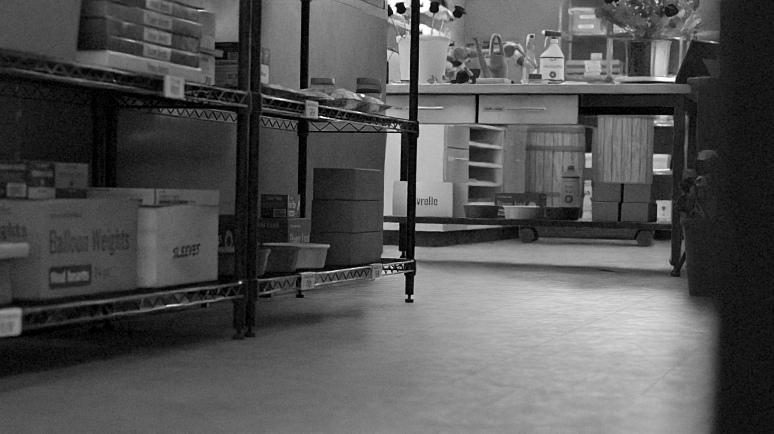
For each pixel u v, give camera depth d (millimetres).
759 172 256
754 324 257
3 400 2181
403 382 2485
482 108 6509
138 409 2121
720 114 258
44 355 2766
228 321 3552
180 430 1946
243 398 2255
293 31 4450
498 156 10027
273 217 3942
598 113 6867
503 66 6794
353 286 4950
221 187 3986
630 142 9579
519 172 10424
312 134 4622
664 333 3481
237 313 3122
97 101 3206
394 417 2097
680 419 2136
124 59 2635
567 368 2736
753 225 256
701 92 261
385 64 5291
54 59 2377
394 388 2406
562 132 9658
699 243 261
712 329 259
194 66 2915
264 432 1944
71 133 3235
